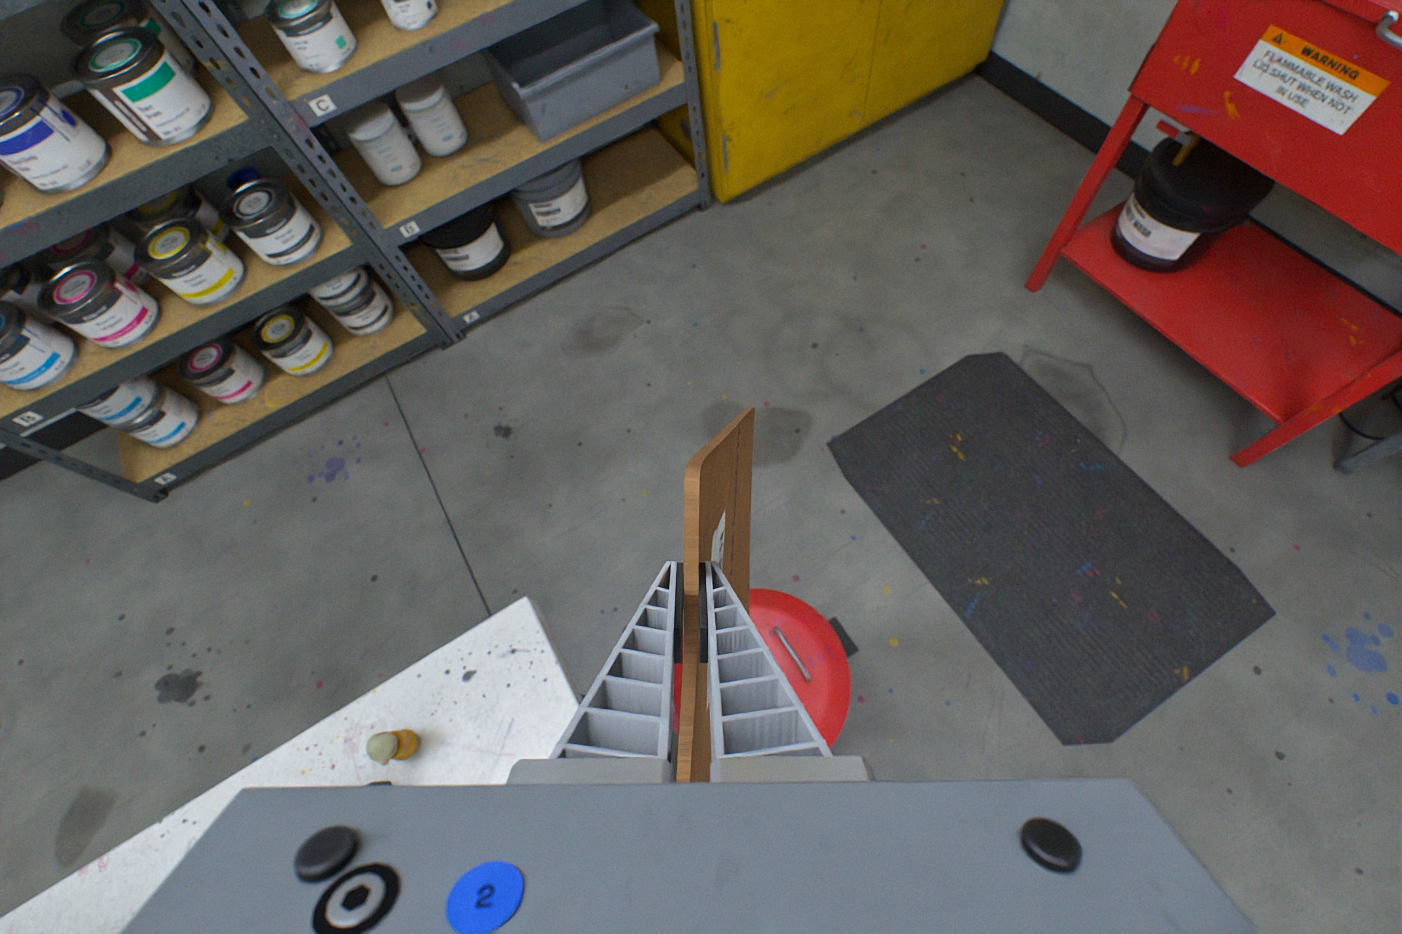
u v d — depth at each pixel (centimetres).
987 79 219.7
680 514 159.7
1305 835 117.3
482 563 159.5
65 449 191.0
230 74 114.3
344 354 182.9
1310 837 117.0
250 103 119.1
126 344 143.1
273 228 140.9
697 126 179.3
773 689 12.5
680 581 16.5
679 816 7.5
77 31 116.9
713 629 14.1
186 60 127.8
